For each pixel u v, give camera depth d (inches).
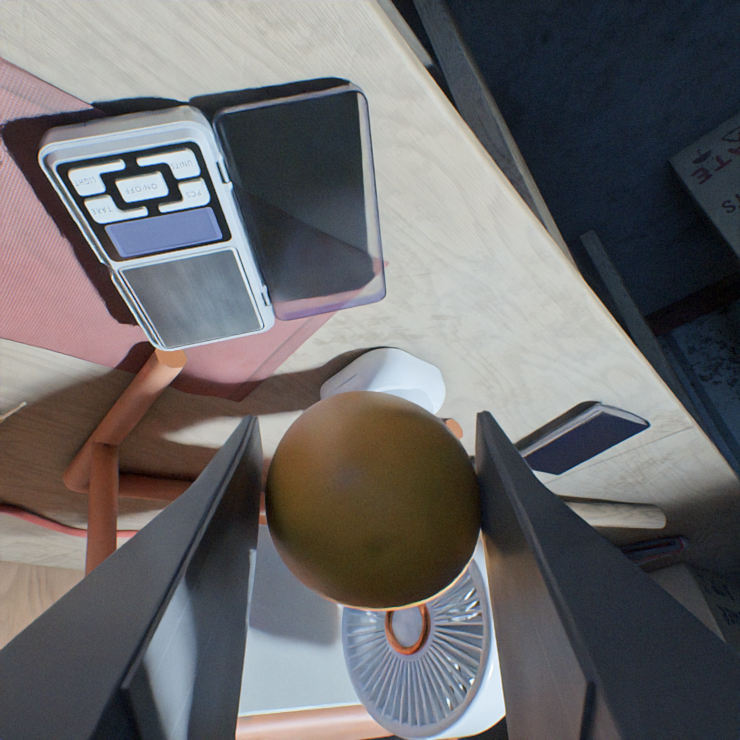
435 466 4.90
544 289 14.18
